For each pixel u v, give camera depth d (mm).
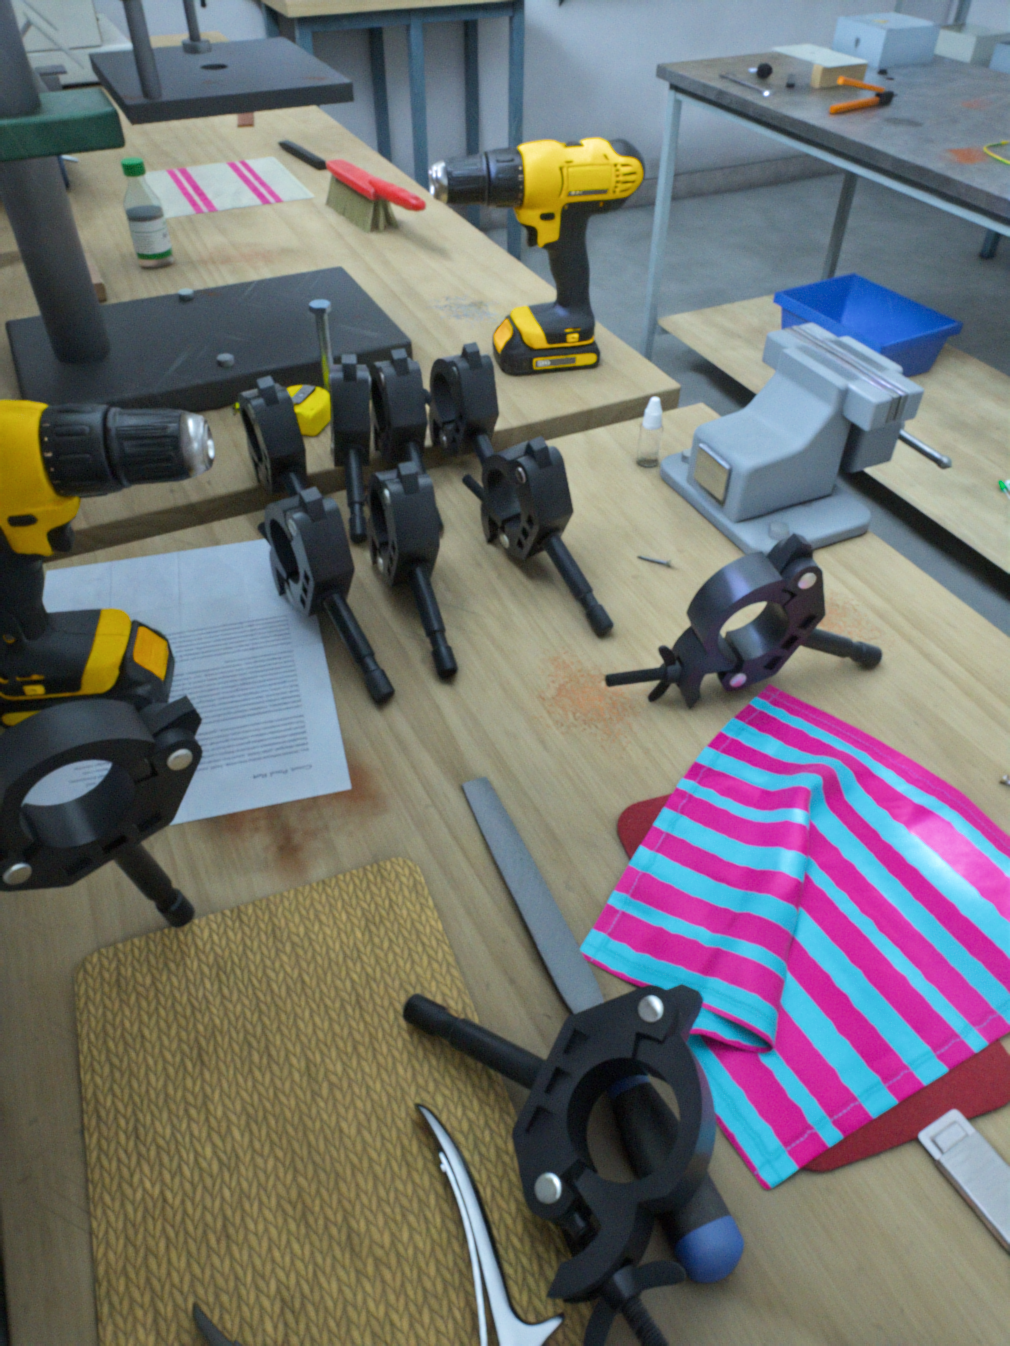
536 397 1017
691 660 653
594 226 3995
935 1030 502
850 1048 495
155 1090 478
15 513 558
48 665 630
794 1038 499
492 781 630
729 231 3964
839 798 615
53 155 856
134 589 773
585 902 564
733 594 618
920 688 698
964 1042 498
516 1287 418
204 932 544
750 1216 442
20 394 1014
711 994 505
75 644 643
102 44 1963
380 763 641
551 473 708
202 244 1336
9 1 802
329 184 1444
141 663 654
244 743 652
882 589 782
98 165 1597
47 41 1904
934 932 546
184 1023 504
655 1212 419
